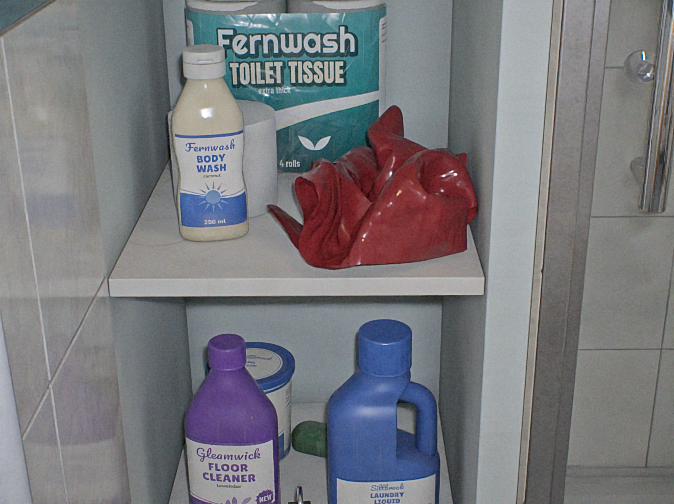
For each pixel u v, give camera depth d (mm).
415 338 1376
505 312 914
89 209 842
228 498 1100
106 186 918
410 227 914
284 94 1109
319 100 1111
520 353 930
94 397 856
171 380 1246
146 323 1095
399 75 1233
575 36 817
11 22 650
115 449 931
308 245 931
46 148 724
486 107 904
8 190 643
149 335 1111
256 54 1090
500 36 819
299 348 1383
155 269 936
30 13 696
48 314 727
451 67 1212
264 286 919
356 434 1082
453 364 1206
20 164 667
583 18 811
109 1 934
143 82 1086
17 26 663
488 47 889
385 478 1104
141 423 1067
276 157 1067
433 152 954
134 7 1042
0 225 628
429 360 1389
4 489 495
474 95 991
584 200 893
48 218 728
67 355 775
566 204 874
